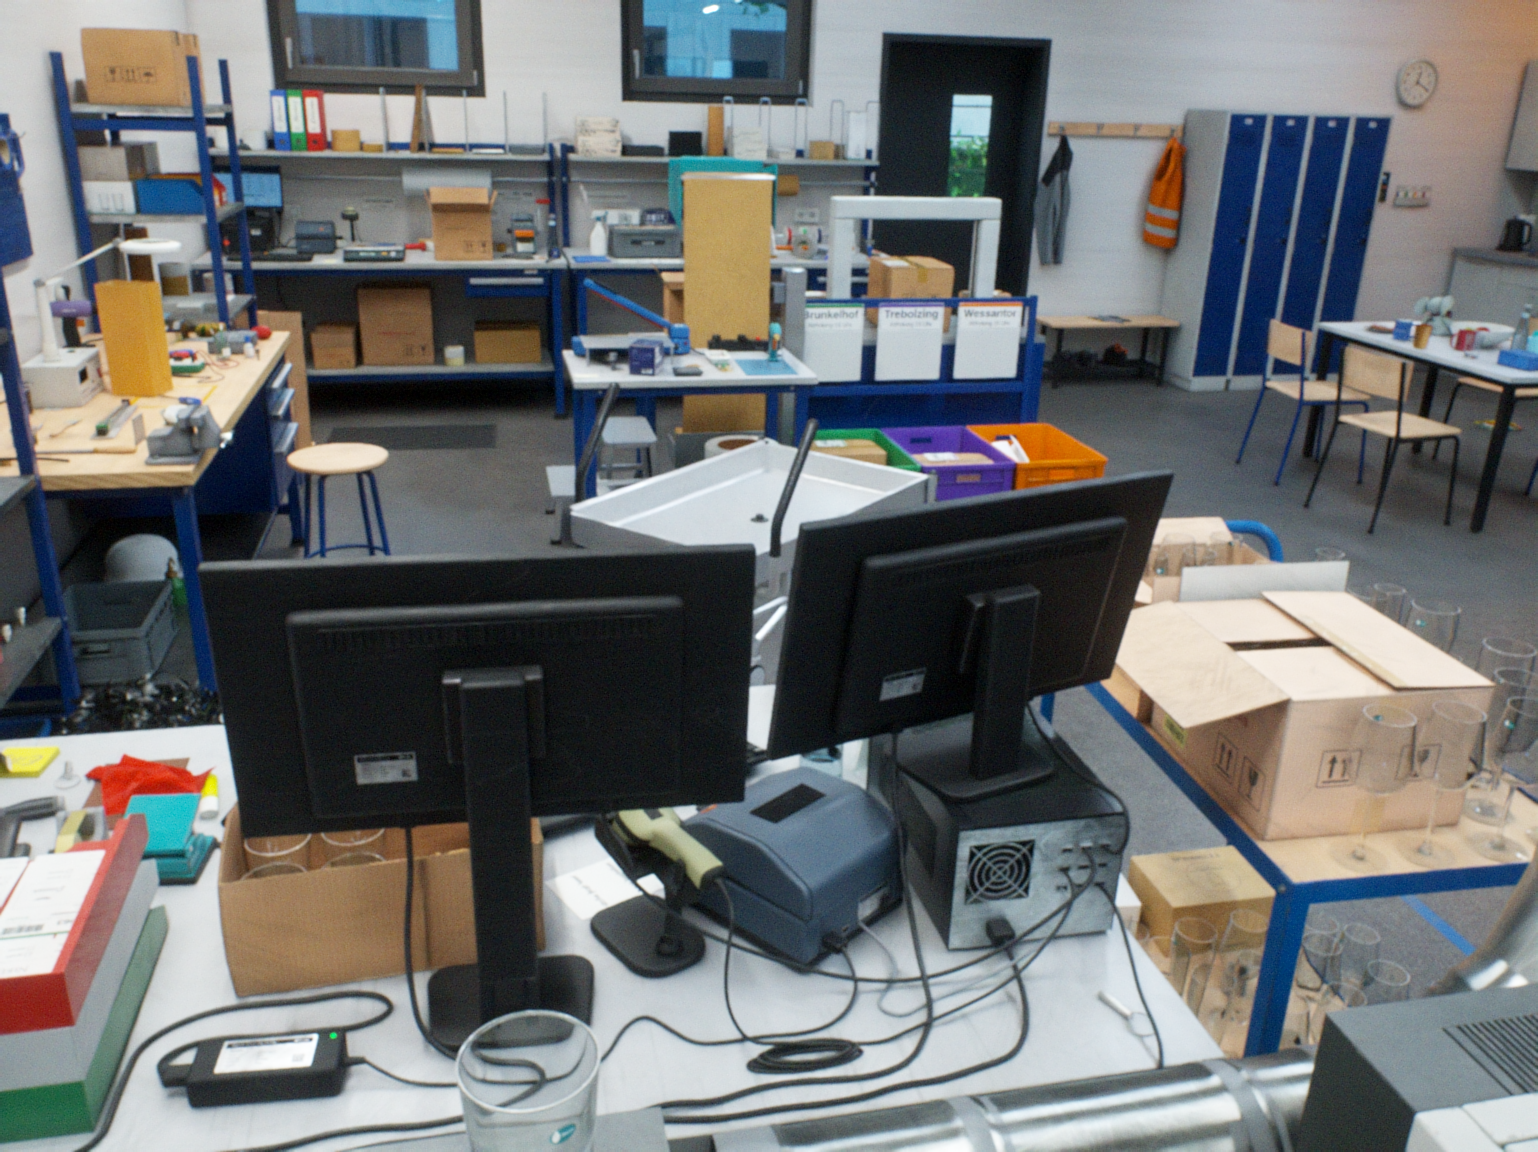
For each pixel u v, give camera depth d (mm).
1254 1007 1816
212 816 1798
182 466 3295
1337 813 1828
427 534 5492
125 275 5539
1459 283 9208
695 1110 1308
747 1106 1315
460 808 1363
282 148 7068
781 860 1494
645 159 7489
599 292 4887
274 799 1338
